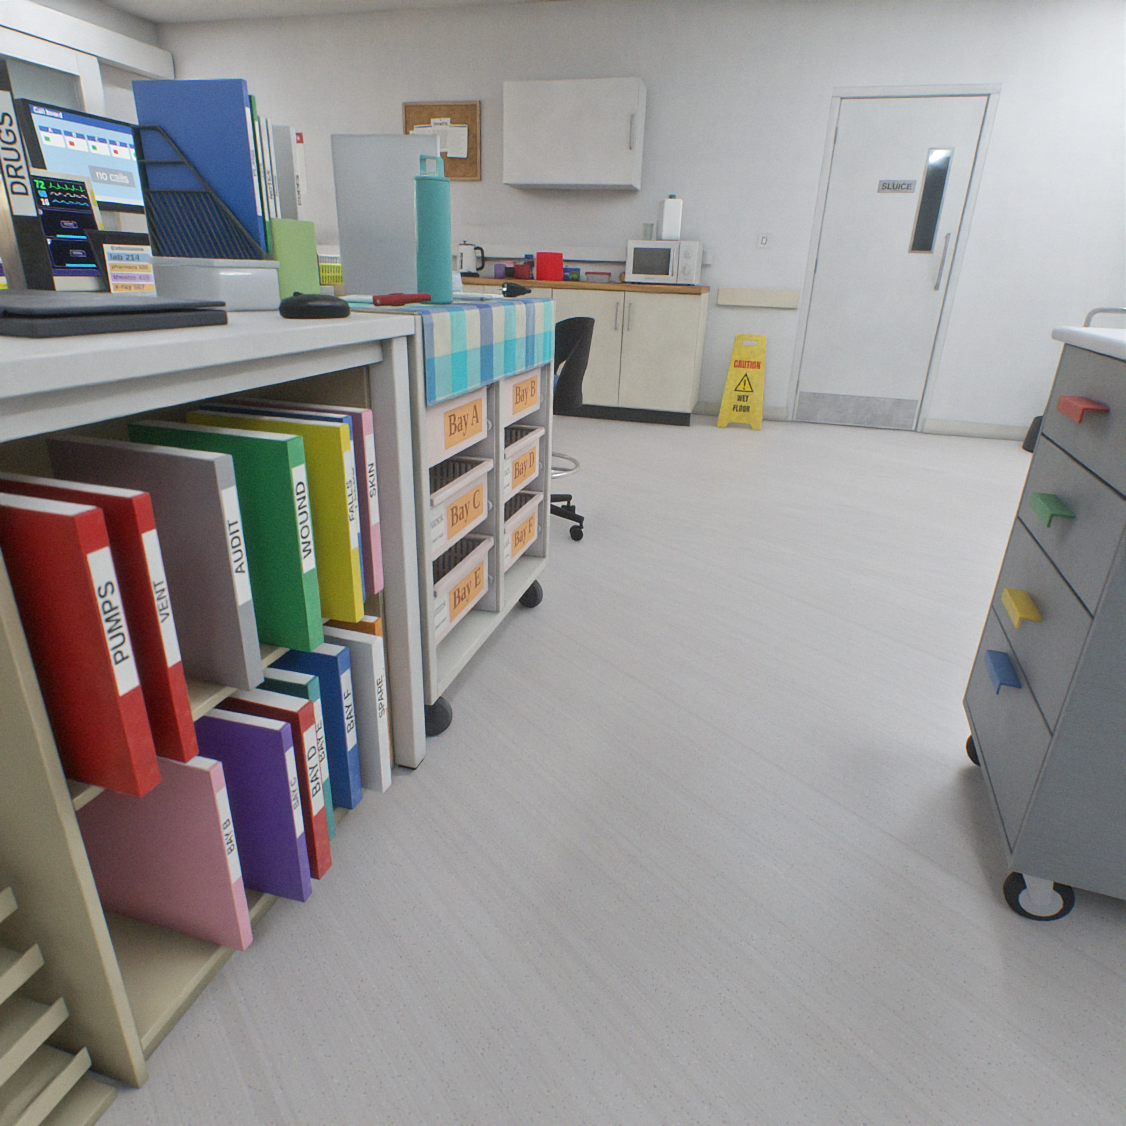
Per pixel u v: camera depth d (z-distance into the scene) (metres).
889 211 4.640
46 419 0.643
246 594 0.923
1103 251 4.401
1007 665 1.293
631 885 1.242
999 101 4.282
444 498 1.440
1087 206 4.345
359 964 1.085
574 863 1.283
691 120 4.746
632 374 4.875
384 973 1.073
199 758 0.924
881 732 1.686
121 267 2.632
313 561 1.031
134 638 0.767
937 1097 0.936
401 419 1.234
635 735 1.643
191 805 0.936
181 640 0.962
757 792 1.476
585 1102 0.916
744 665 1.954
